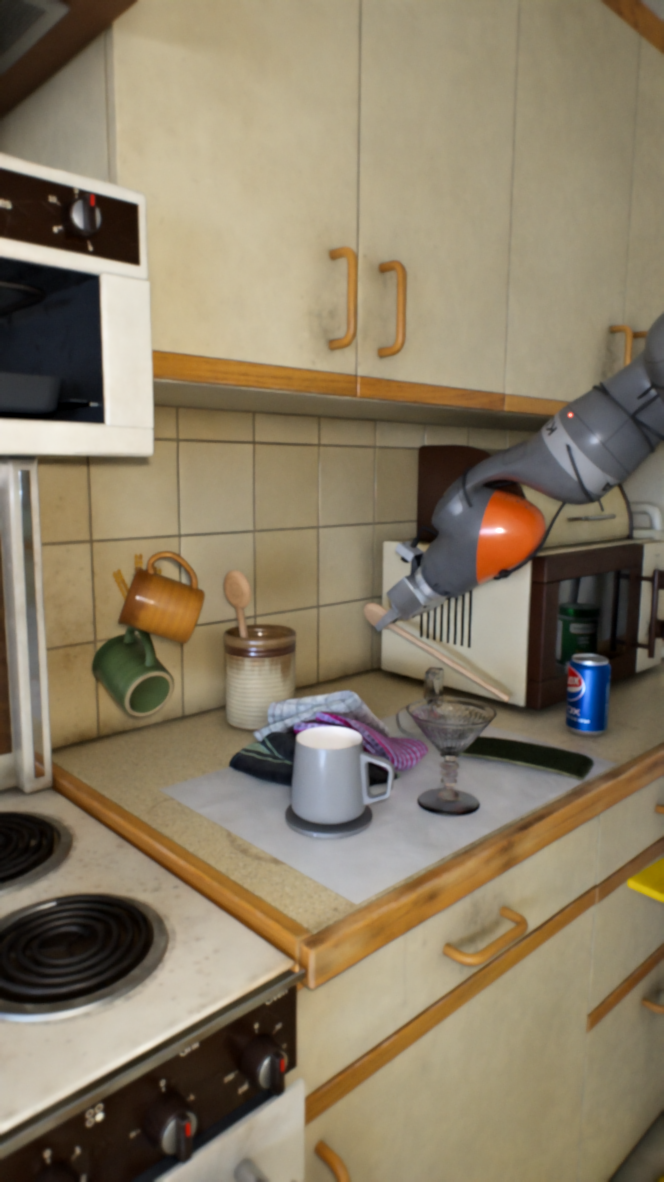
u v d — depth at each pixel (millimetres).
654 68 1501
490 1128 995
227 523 1304
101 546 1151
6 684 1013
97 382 736
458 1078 929
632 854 1207
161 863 849
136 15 777
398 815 929
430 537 1487
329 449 1447
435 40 1075
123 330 732
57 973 647
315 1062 747
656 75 1509
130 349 739
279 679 1217
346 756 870
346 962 701
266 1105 656
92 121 806
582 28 1318
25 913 741
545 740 1192
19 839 879
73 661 1141
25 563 978
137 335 743
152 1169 602
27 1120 513
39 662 1006
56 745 1137
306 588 1446
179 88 818
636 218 1517
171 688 1046
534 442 1120
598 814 1022
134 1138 570
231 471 1298
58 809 974
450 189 1131
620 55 1411
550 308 1345
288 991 665
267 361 937
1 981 633
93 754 1121
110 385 729
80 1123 536
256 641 1196
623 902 1203
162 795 982
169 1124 563
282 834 878
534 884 1004
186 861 817
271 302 931
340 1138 786
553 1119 1118
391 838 871
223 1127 641
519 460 1126
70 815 958
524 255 1275
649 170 1532
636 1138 1352
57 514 1100
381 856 830
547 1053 1082
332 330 1003
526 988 1020
